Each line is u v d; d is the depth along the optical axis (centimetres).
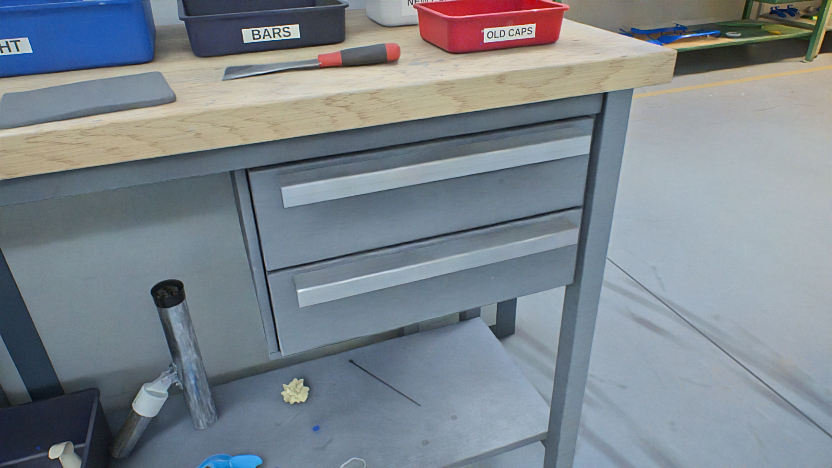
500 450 105.9
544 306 174.2
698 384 145.0
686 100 344.5
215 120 54.7
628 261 194.5
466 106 63.3
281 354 74.2
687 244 203.1
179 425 111.7
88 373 123.1
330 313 73.6
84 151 51.9
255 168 62.4
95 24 66.2
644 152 276.5
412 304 77.7
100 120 51.8
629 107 75.1
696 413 137.0
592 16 416.2
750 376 147.0
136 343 123.9
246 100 56.1
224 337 130.9
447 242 75.0
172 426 111.5
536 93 65.7
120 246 113.1
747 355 153.7
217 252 120.8
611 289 180.9
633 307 172.8
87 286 114.4
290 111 56.8
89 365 122.4
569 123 73.2
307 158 63.7
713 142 285.5
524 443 107.5
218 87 60.3
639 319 167.8
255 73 63.7
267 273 68.4
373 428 109.9
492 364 124.2
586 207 82.2
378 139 65.6
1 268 106.9
